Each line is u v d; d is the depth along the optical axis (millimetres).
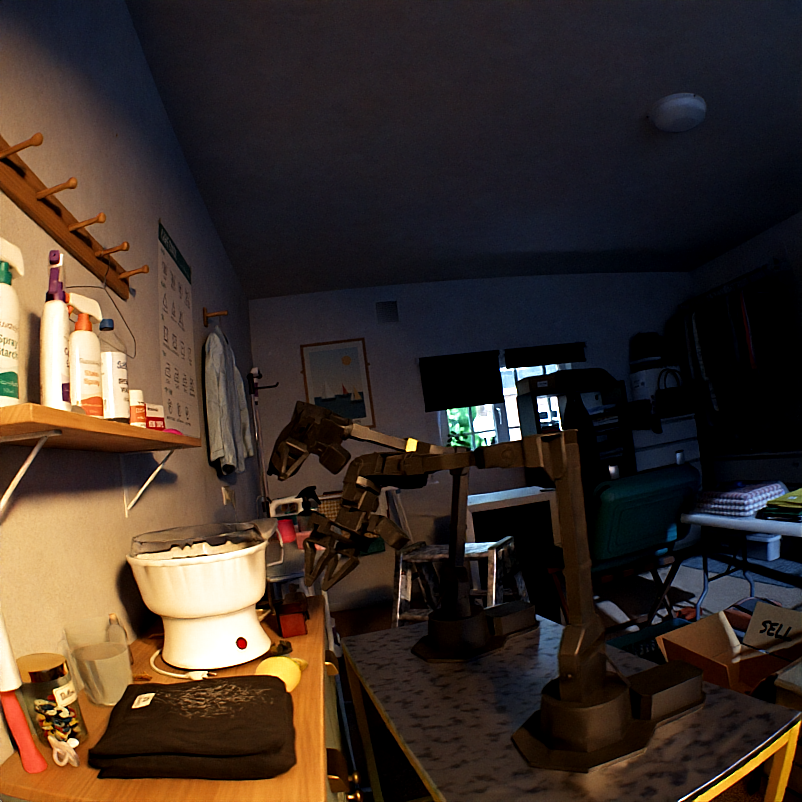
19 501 667
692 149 2393
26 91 657
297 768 493
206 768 451
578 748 596
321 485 4111
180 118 1752
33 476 726
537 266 4312
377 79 1758
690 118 1951
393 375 4286
